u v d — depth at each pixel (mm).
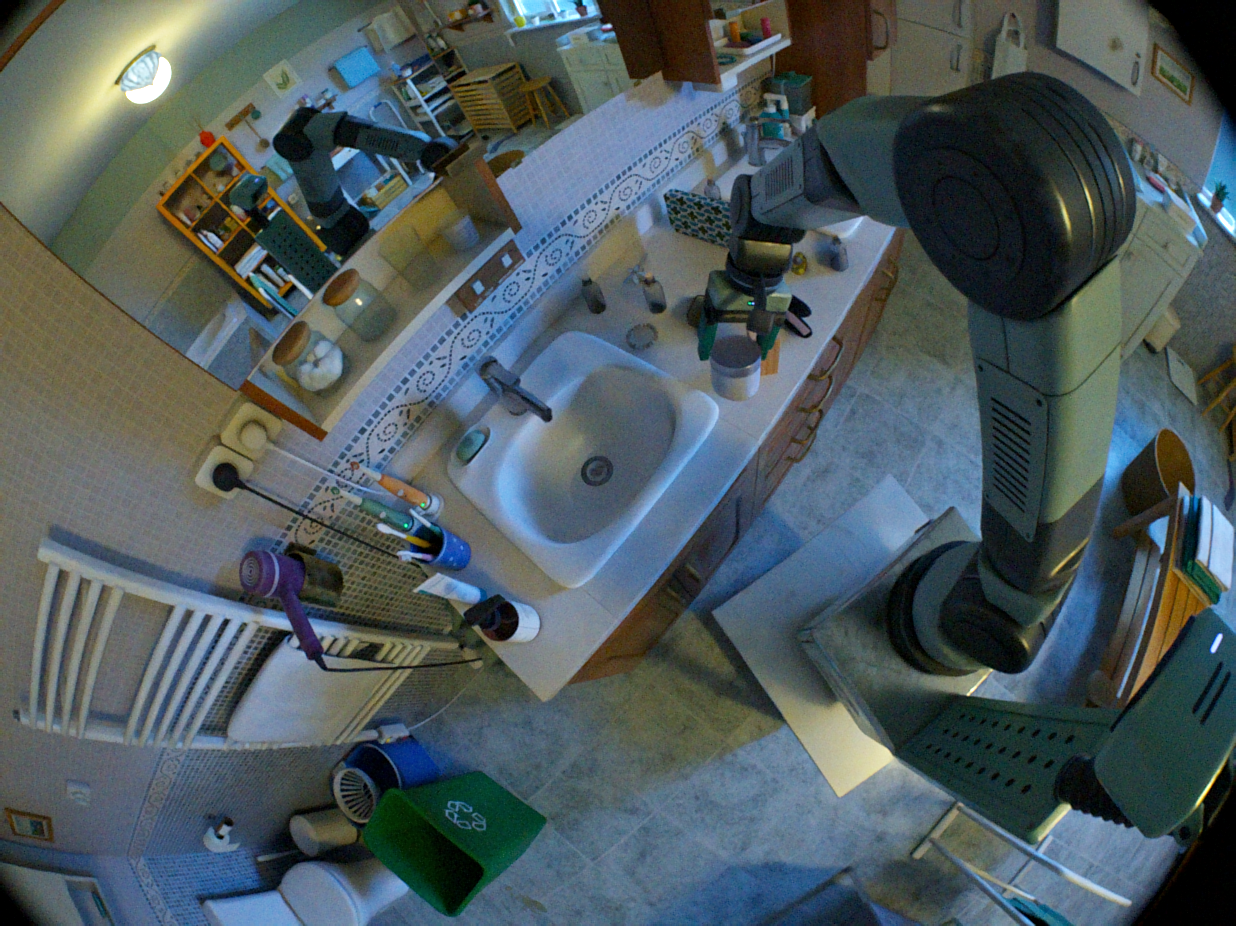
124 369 384
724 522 994
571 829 1205
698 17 562
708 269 908
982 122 77
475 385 910
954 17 691
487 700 1503
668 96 813
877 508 689
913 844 808
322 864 967
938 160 109
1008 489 189
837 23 682
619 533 713
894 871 781
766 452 930
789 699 612
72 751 376
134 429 430
